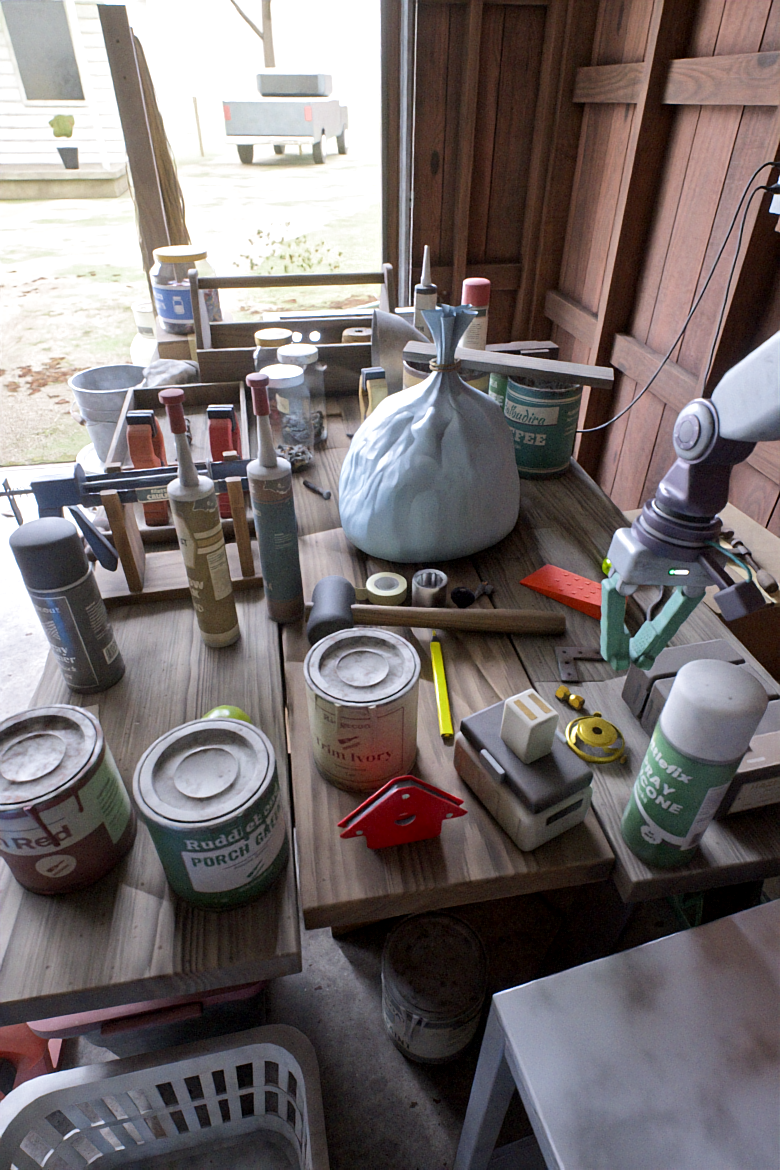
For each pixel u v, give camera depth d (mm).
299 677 786
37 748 548
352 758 625
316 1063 869
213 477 887
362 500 932
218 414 1011
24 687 1785
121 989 519
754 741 617
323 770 663
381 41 2082
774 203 1301
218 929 548
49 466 2842
